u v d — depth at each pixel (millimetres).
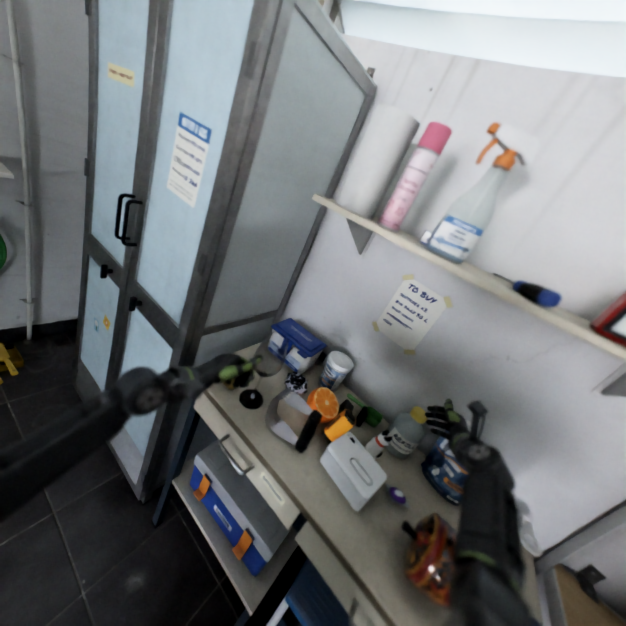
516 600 336
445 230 581
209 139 647
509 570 363
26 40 1097
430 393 868
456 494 762
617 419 649
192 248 742
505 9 742
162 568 1059
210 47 605
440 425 744
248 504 887
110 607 954
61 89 1210
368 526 631
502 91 682
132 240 900
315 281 1054
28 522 1041
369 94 818
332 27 616
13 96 1138
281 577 1165
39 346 1607
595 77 602
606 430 661
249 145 615
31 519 1049
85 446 408
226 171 619
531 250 687
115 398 436
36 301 1555
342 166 909
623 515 645
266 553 823
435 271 812
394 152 635
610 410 652
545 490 741
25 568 961
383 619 530
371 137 635
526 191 678
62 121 1257
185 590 1038
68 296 1653
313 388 938
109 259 1010
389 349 924
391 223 667
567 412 693
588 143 616
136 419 1080
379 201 697
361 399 991
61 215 1425
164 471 1164
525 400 735
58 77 1188
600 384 651
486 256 738
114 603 962
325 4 904
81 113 1285
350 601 587
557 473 722
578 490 705
